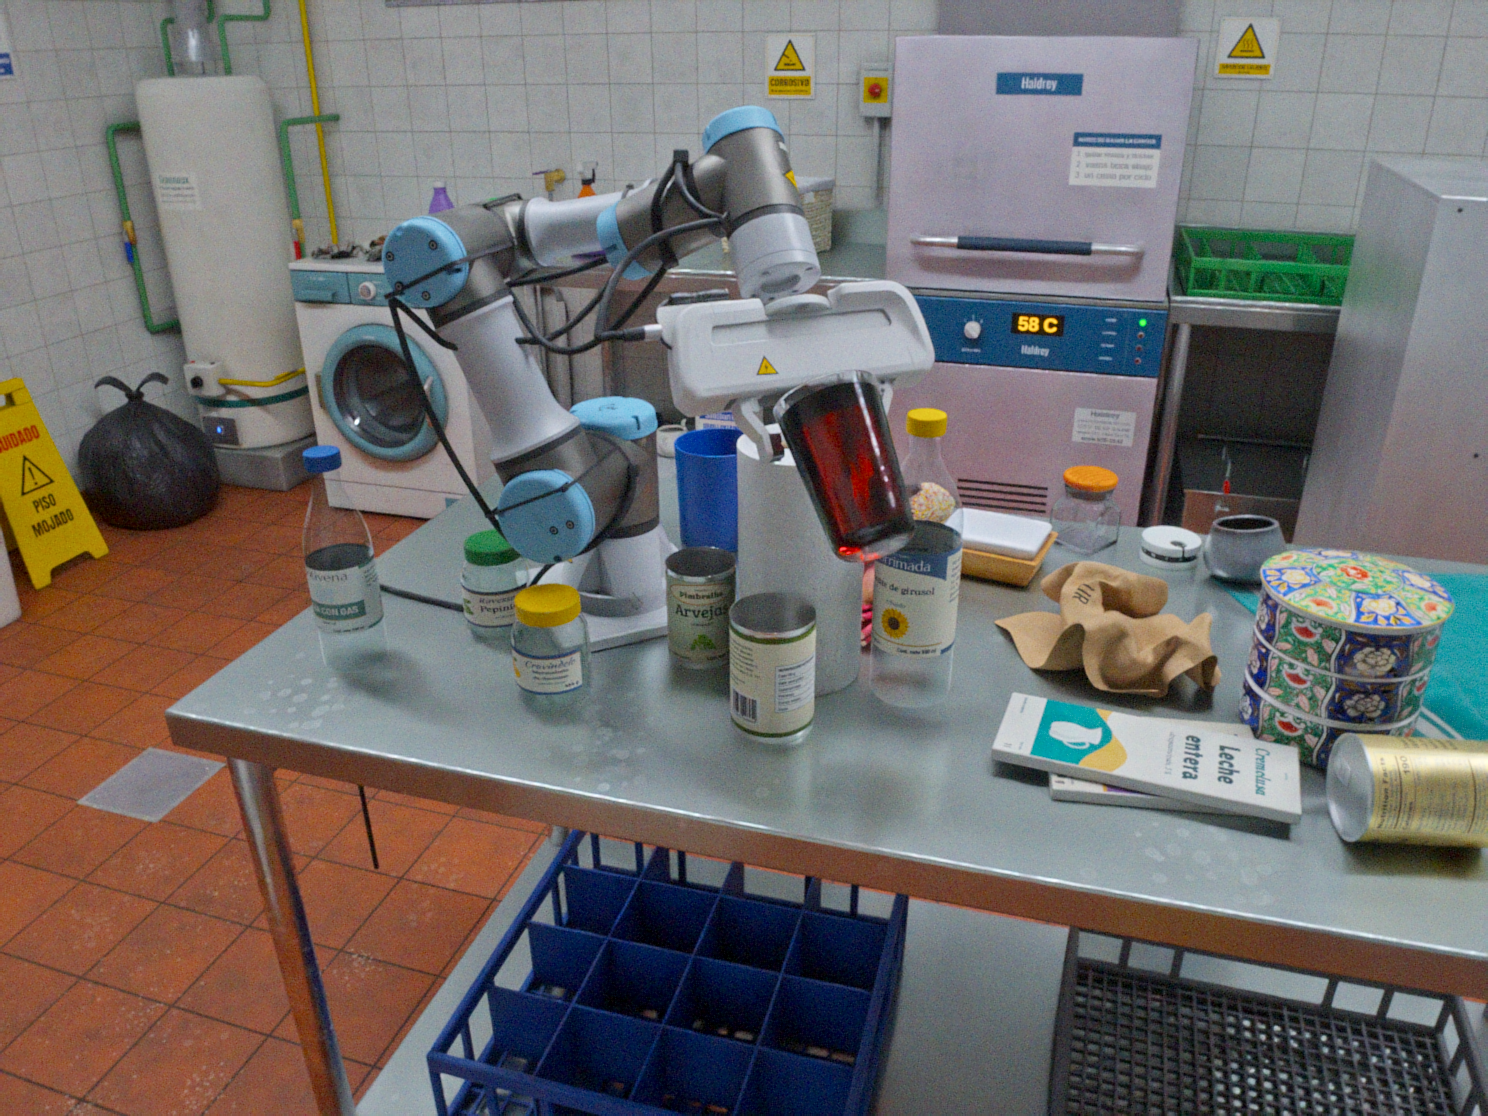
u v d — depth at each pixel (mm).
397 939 1975
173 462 3620
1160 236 2615
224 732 1003
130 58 3729
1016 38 2533
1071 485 1299
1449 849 826
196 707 1024
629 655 1108
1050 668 1060
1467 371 1725
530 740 974
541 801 919
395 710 1019
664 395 3920
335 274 3419
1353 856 821
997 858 827
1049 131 2594
